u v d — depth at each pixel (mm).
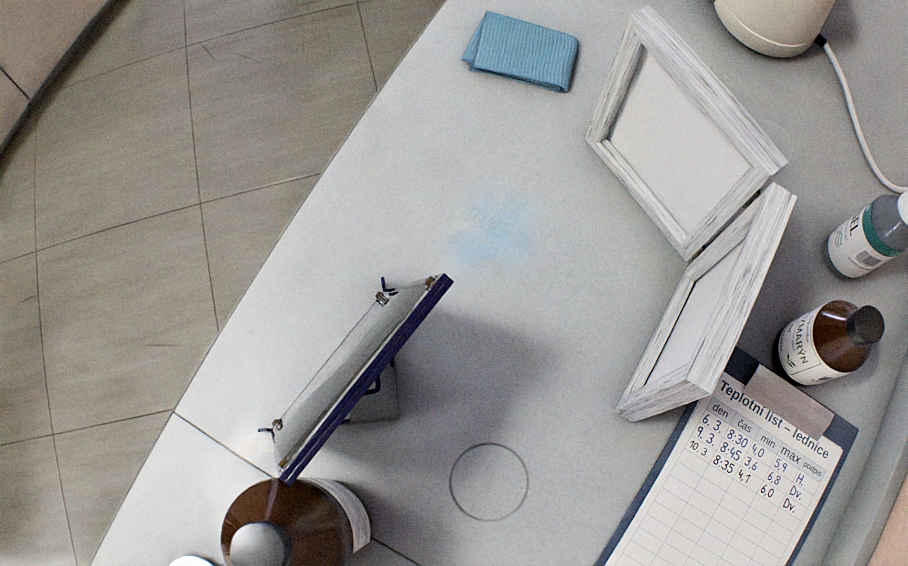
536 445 615
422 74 694
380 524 600
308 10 1740
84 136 1665
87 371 1531
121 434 1500
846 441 611
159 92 1689
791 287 647
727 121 465
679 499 600
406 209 662
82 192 1630
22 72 1493
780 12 625
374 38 1719
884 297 646
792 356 590
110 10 1755
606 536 597
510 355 632
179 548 592
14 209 1622
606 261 652
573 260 652
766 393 615
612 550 592
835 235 626
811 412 607
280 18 1735
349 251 653
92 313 1561
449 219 660
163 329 1554
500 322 639
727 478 604
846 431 613
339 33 1723
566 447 615
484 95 689
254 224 1609
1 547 1431
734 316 435
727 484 603
